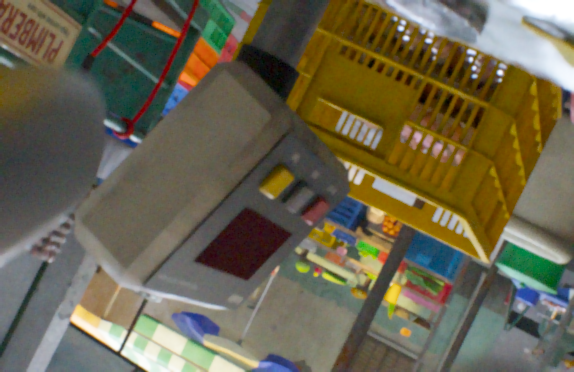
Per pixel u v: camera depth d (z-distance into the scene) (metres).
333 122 2.312
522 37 0.445
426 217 2.242
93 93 0.158
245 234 0.834
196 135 0.751
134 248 0.747
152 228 0.747
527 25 0.414
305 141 0.798
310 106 1.716
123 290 14.734
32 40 1.820
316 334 14.136
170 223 0.745
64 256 9.394
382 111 1.692
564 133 3.790
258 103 0.745
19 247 0.151
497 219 2.091
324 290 14.202
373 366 13.917
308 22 0.867
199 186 0.745
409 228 3.624
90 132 0.156
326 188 0.905
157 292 0.809
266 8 1.749
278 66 0.856
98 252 0.758
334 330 14.099
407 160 2.268
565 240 3.804
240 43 1.750
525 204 3.785
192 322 12.856
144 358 13.233
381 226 12.917
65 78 0.156
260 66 0.855
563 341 7.706
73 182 0.155
